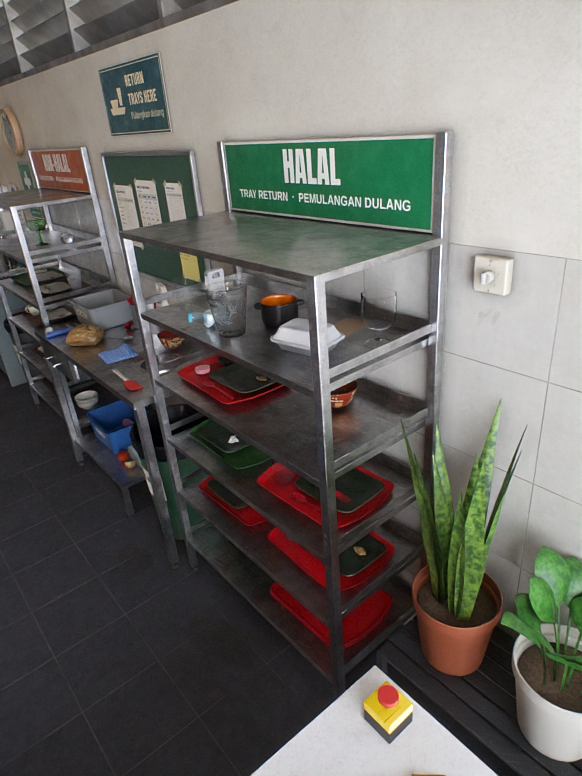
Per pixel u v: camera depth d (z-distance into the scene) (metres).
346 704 1.111
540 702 1.277
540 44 1.076
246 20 1.676
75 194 3.087
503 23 1.115
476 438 1.539
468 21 1.167
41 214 3.899
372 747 1.032
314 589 1.745
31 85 3.224
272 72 1.666
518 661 1.429
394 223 1.471
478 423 1.515
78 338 2.674
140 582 2.449
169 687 1.979
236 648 2.104
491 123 1.203
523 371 1.352
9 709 1.951
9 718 1.920
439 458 1.490
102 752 1.791
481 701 1.520
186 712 1.890
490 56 1.156
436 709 1.832
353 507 1.656
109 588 2.431
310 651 1.839
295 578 1.792
